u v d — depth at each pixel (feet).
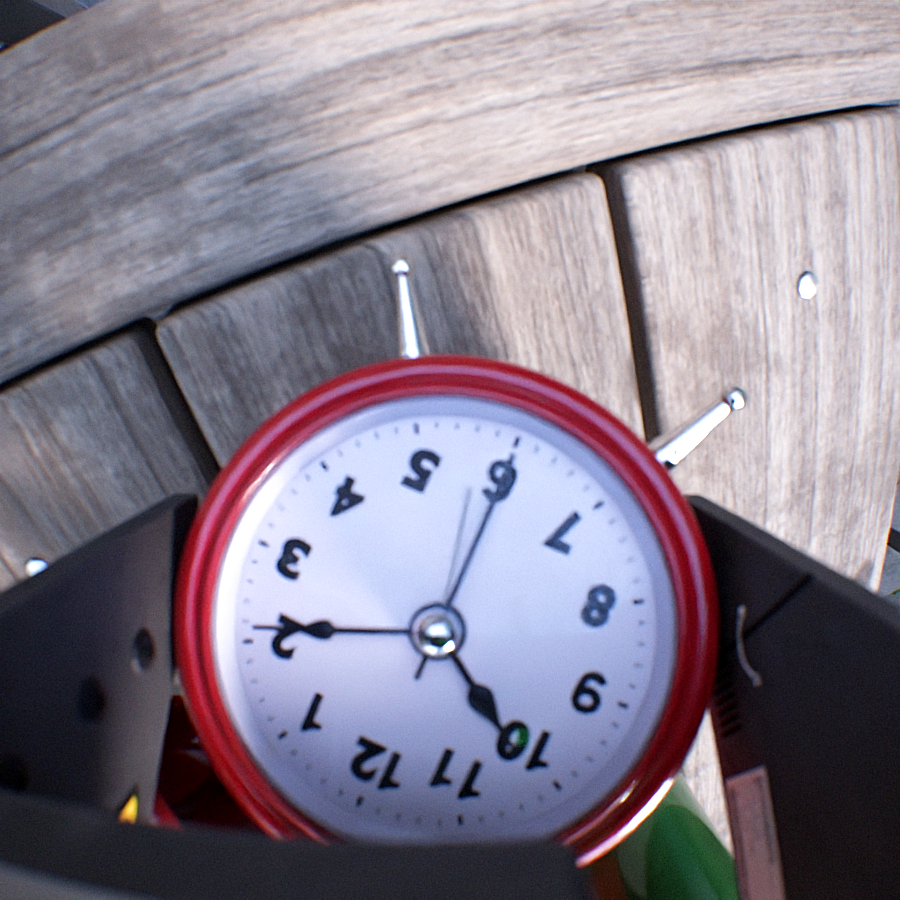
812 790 0.190
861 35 0.379
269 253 0.361
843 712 0.180
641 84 0.366
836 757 0.180
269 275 0.380
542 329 0.427
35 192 0.306
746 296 0.456
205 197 0.336
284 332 0.384
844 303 0.484
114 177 0.316
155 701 0.270
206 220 0.342
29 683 0.173
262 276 0.385
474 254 0.392
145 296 0.351
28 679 0.173
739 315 0.462
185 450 0.404
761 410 0.510
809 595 0.209
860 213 0.449
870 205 0.448
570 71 0.353
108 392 0.370
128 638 0.249
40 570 0.204
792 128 0.407
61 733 0.188
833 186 0.432
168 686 0.287
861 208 0.447
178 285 0.354
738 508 0.554
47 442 0.372
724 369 0.481
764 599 0.244
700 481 0.526
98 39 0.279
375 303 0.391
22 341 0.340
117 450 0.388
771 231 0.436
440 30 0.326
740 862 0.232
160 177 0.324
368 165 0.352
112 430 0.381
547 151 0.373
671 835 0.383
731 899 0.338
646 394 0.496
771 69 0.379
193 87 0.307
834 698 0.186
